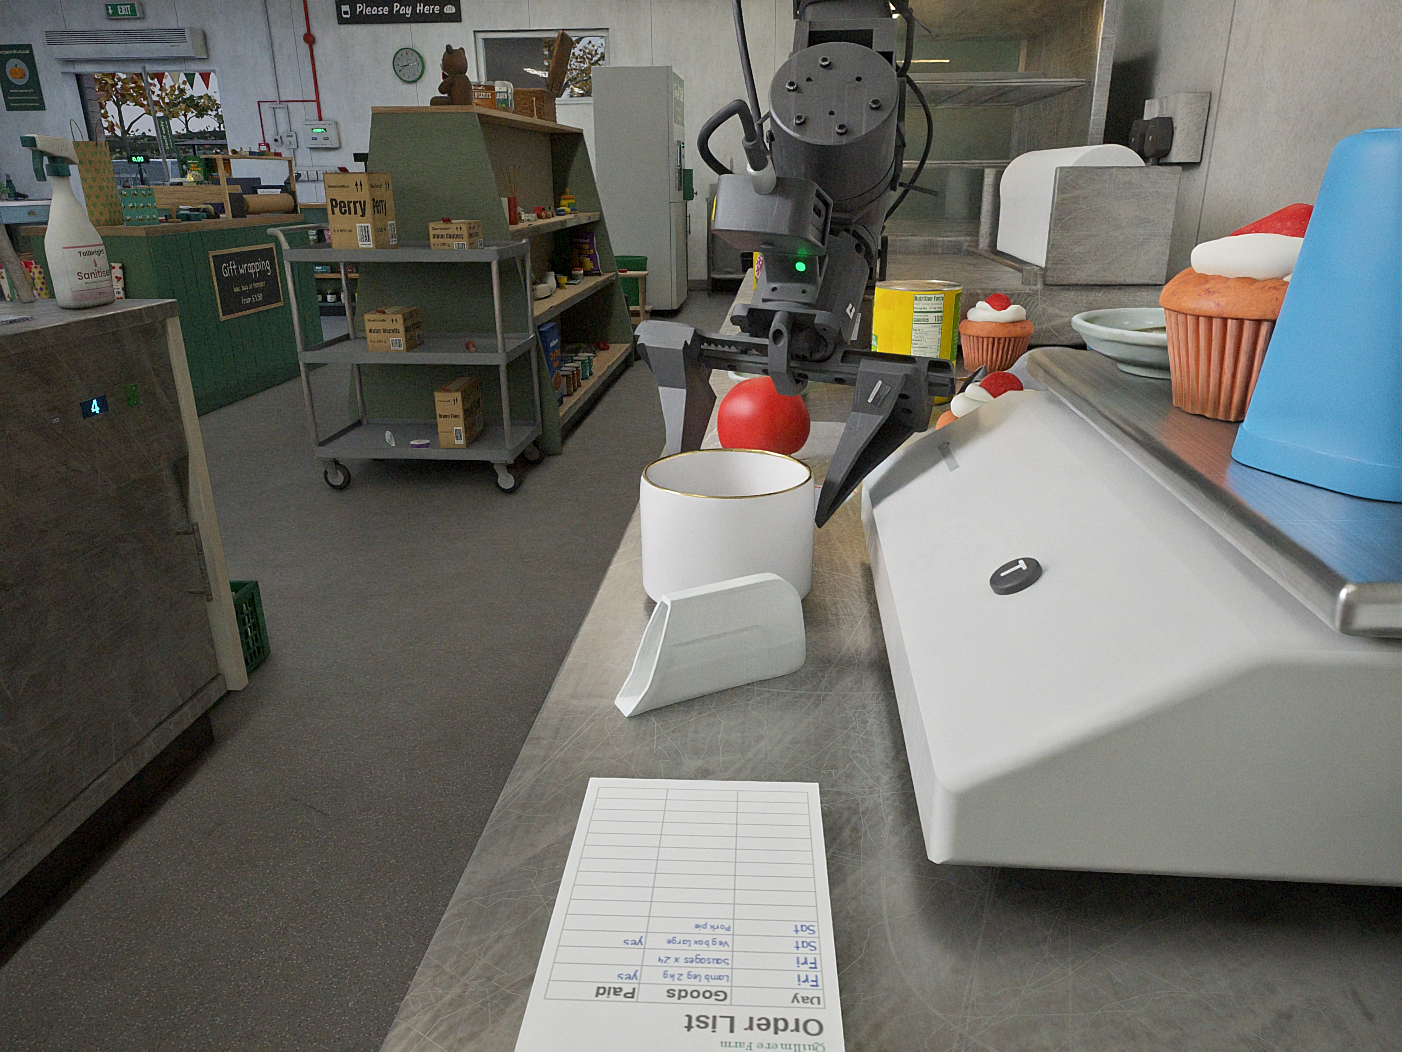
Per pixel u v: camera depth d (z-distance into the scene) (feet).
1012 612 1.025
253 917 4.993
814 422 2.611
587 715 1.202
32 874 4.984
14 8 30.604
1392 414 0.883
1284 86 3.579
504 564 9.508
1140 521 1.043
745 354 1.676
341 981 4.592
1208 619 0.835
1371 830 0.818
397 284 12.613
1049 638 0.944
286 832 5.639
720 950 0.797
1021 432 1.468
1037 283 3.521
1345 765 0.799
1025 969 0.814
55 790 4.951
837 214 1.612
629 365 19.287
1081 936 0.849
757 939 0.808
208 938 4.857
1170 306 1.198
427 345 11.946
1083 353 1.642
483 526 10.543
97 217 14.245
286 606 8.608
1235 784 0.814
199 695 6.109
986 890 0.904
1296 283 0.955
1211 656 0.794
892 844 0.967
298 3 29.864
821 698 1.237
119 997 4.510
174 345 5.649
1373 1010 0.773
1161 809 0.828
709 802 0.985
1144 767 0.816
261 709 6.944
